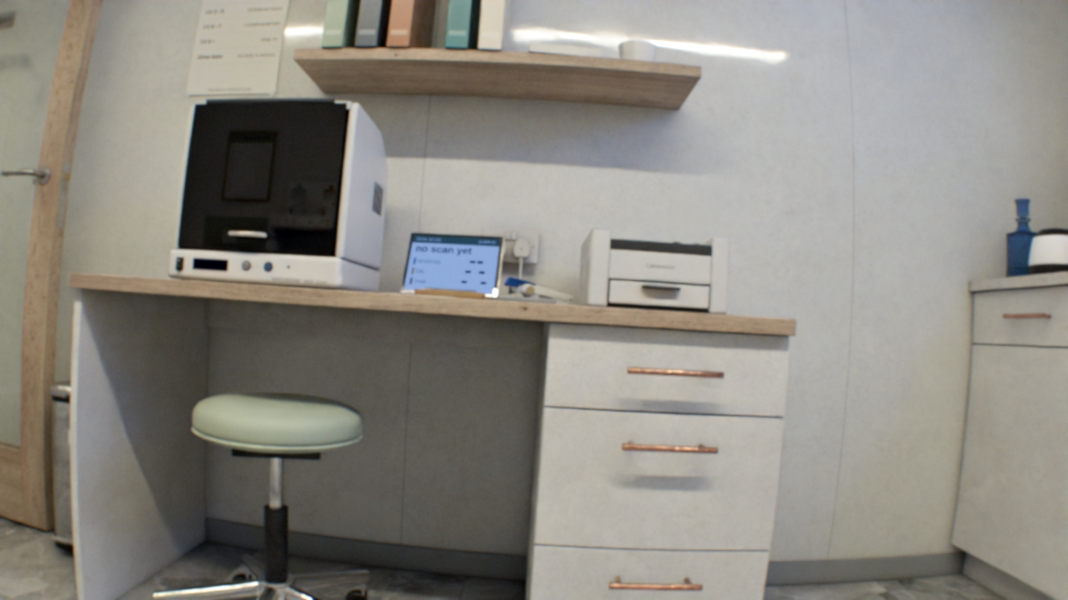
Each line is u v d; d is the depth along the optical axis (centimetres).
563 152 175.8
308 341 176.0
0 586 117.6
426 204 176.4
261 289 113.9
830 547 169.0
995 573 150.1
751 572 111.0
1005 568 139.4
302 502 174.2
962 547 160.5
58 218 159.1
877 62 174.1
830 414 170.6
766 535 111.2
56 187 158.1
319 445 113.5
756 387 112.4
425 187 176.6
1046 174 170.8
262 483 174.8
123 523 132.1
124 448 133.8
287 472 174.7
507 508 172.5
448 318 171.8
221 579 148.7
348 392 175.1
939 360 170.0
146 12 182.0
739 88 175.0
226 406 113.1
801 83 174.5
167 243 178.5
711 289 134.9
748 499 111.6
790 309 172.2
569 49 150.4
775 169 173.8
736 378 112.6
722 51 175.6
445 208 176.2
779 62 175.0
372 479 173.9
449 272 156.5
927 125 172.8
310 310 173.0
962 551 167.2
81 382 117.9
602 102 174.4
